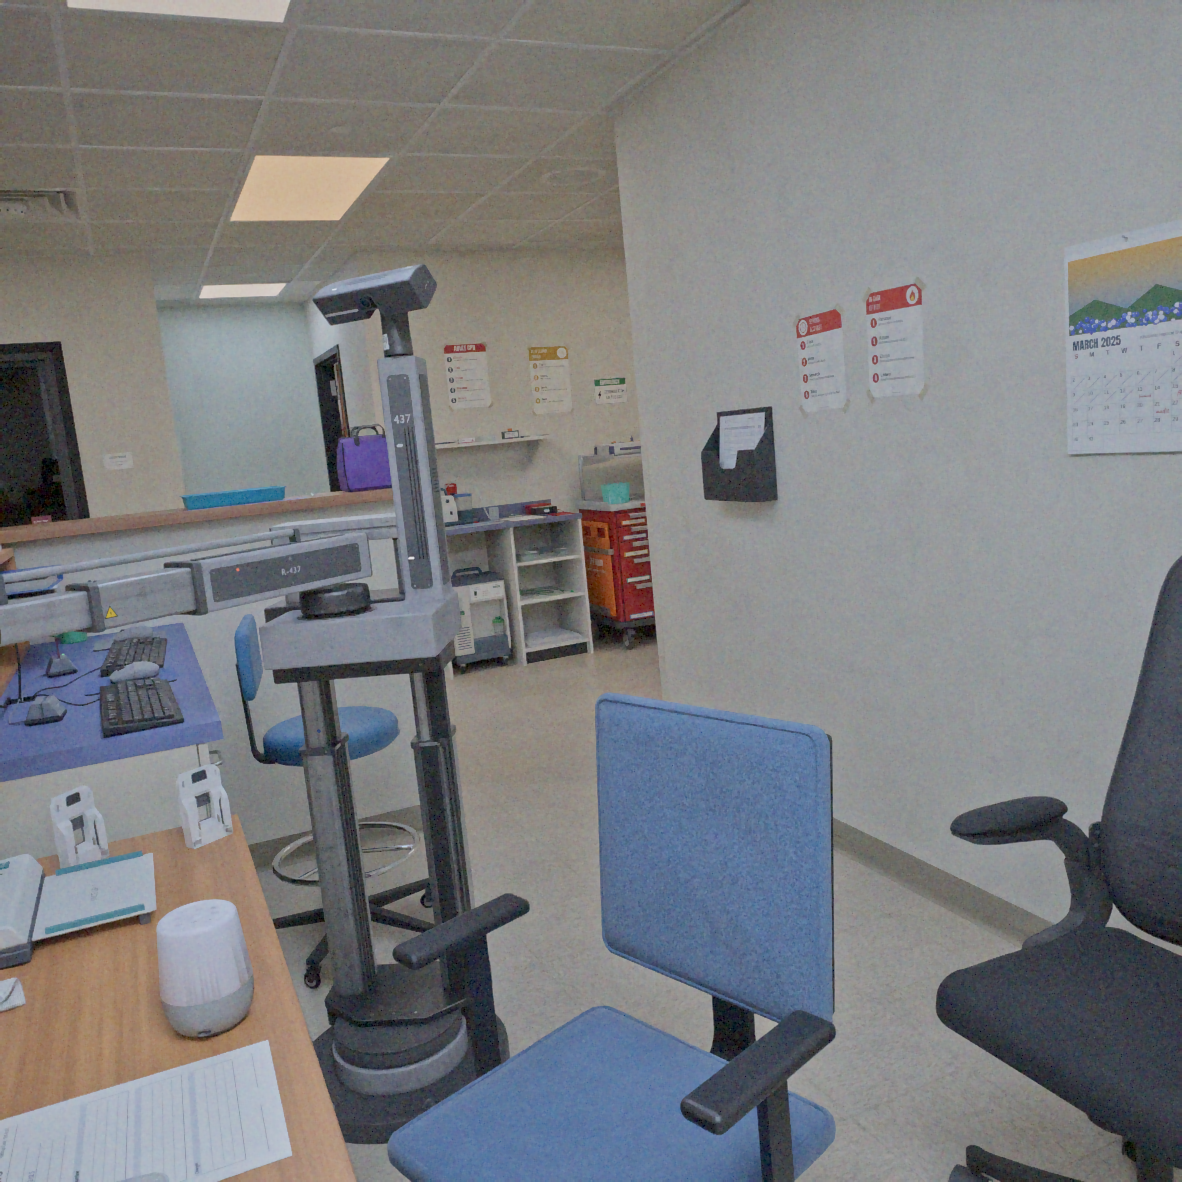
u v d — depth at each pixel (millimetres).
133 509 5827
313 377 8088
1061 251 2207
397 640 2014
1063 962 1643
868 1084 2130
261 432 7969
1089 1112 1362
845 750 3174
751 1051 1178
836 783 3243
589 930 2903
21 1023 1255
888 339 2733
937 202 2507
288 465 8076
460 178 4740
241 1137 1002
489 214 5544
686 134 3489
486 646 6309
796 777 1366
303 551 1988
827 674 3202
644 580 6523
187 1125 1028
